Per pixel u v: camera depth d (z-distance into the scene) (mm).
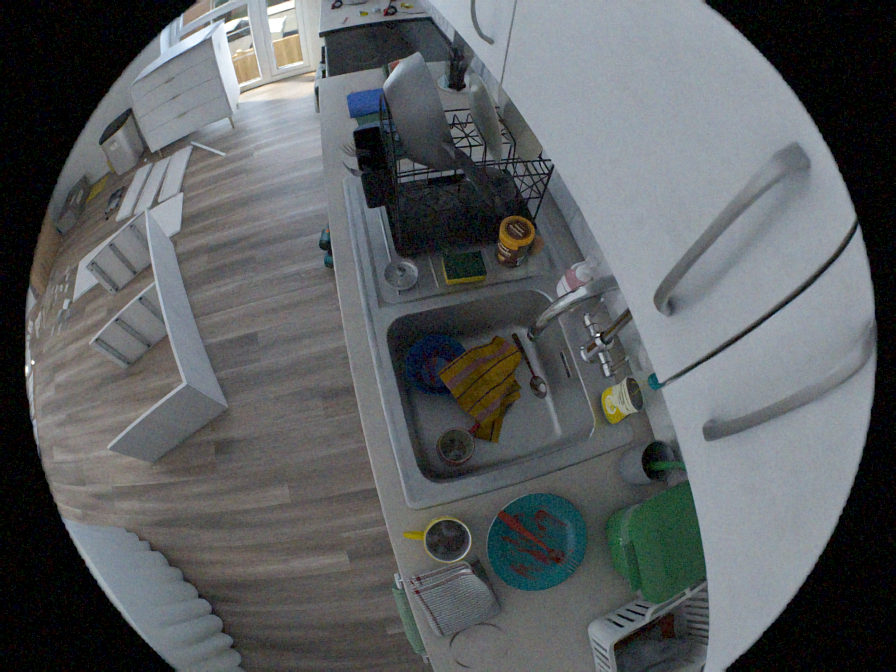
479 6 382
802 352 139
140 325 1538
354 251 909
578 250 956
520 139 699
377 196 748
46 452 1284
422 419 946
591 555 689
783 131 105
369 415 774
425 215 964
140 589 845
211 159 2243
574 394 865
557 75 297
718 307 204
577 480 748
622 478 746
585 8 208
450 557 632
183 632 870
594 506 728
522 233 835
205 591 1280
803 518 126
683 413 259
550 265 936
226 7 1572
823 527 99
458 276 869
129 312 1419
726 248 185
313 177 2171
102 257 1531
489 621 631
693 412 246
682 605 615
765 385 172
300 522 1480
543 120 356
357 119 1104
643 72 194
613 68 221
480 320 975
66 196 1978
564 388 908
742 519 191
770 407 138
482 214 927
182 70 1597
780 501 154
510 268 924
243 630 1231
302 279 1903
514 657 597
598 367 839
